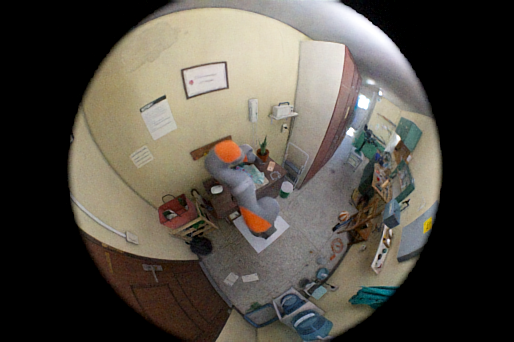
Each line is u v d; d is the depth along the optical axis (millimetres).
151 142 557
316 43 447
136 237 350
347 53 329
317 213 1617
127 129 354
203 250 1034
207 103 677
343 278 539
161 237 685
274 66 718
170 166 785
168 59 276
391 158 1126
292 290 775
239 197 554
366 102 2894
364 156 2697
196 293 455
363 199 1454
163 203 931
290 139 1588
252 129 1116
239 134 1060
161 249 566
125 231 280
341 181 2040
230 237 1414
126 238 250
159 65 265
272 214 559
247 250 1285
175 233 939
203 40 300
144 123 442
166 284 285
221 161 531
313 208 1689
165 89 413
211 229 1422
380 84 653
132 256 207
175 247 801
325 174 2198
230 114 858
